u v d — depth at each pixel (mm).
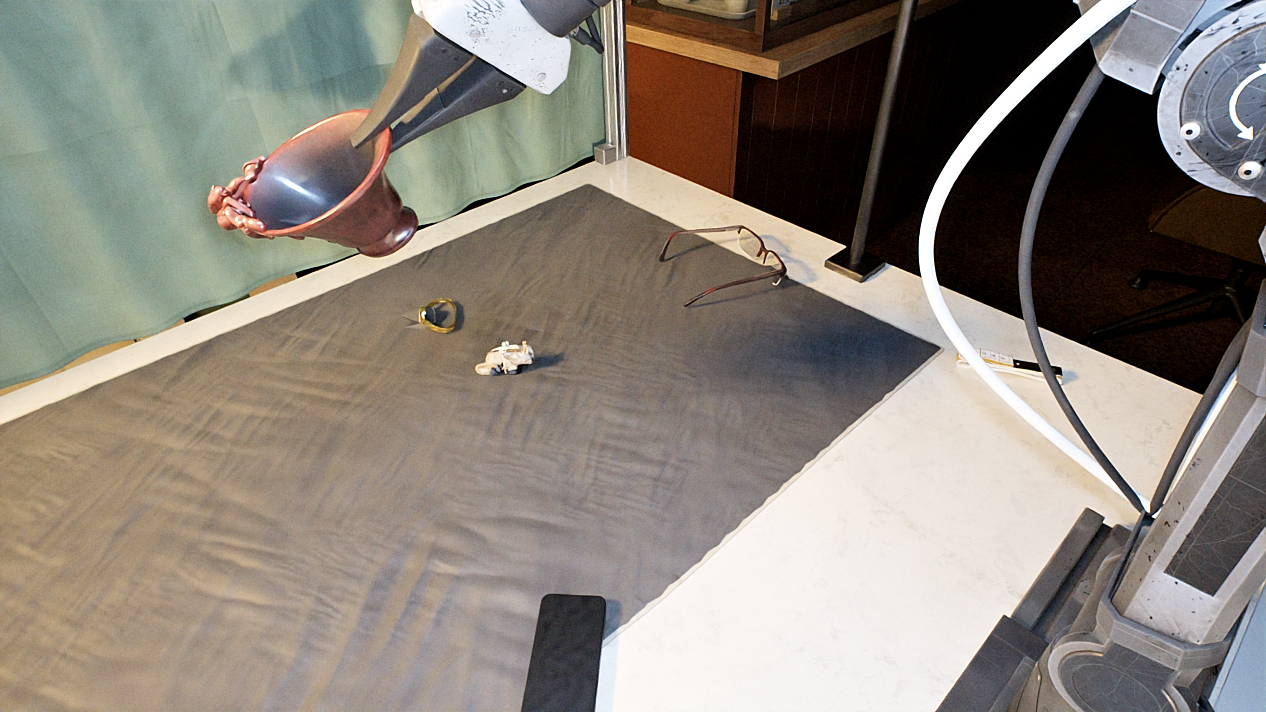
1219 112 220
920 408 758
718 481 682
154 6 750
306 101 886
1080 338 2292
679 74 1844
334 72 899
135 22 741
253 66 830
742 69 1679
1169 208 1883
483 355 838
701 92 1822
